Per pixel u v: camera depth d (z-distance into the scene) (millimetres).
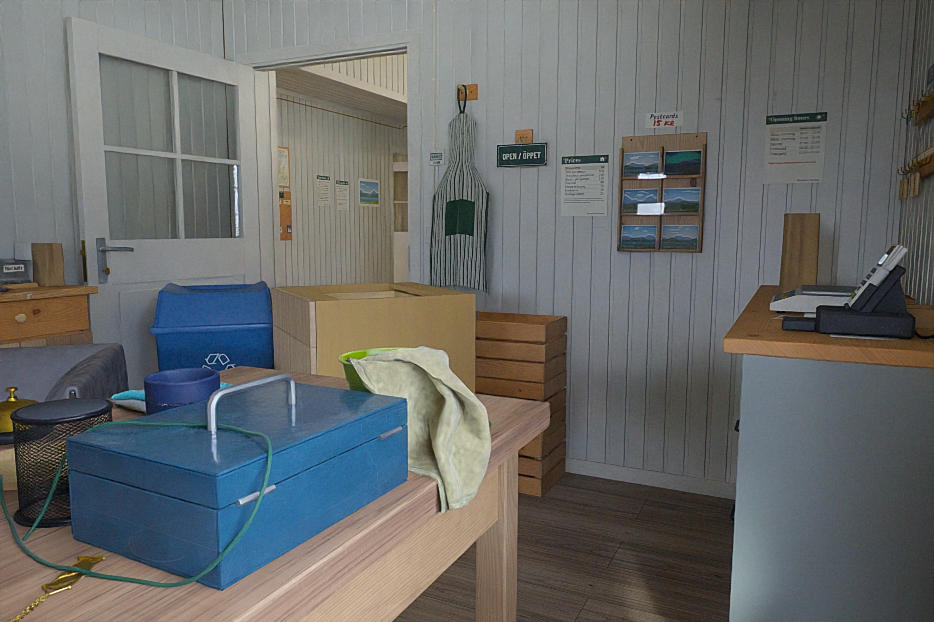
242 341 2928
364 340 2302
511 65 3046
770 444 1336
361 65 4920
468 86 3128
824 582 1319
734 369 2773
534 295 3113
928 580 1242
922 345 1269
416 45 3234
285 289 2635
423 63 3244
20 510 616
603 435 3039
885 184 2471
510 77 3054
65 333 2646
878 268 1357
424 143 3287
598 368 3017
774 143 2612
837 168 2532
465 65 3143
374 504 655
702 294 2790
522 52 3024
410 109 3285
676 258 2821
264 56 3637
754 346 1326
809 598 1334
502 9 3037
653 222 2836
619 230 2867
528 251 3104
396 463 693
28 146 2848
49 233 2940
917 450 1228
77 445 562
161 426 601
